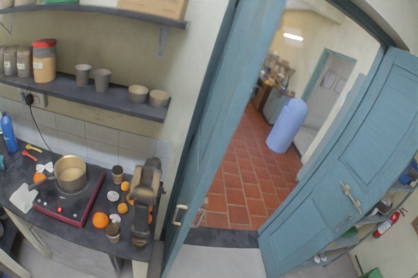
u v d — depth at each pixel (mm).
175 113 872
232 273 1457
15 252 773
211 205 2088
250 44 397
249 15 486
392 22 624
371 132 927
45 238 702
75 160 838
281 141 3427
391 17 610
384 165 798
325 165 1255
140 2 459
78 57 690
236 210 2127
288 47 4973
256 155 3243
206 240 1695
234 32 656
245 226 1964
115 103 641
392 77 800
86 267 912
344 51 2826
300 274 1551
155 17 463
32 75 604
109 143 931
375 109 922
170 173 1075
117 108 625
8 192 585
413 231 1079
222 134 485
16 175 687
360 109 1033
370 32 830
